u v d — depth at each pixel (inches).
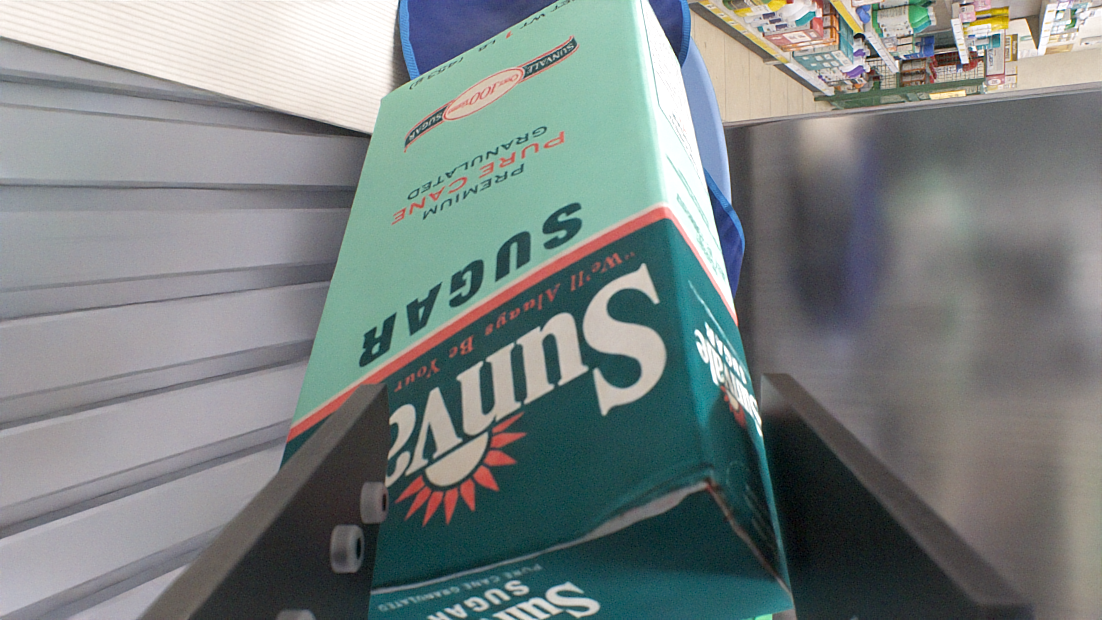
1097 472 26.79
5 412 9.28
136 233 10.17
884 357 29.76
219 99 11.26
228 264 11.38
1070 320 26.74
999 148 27.26
